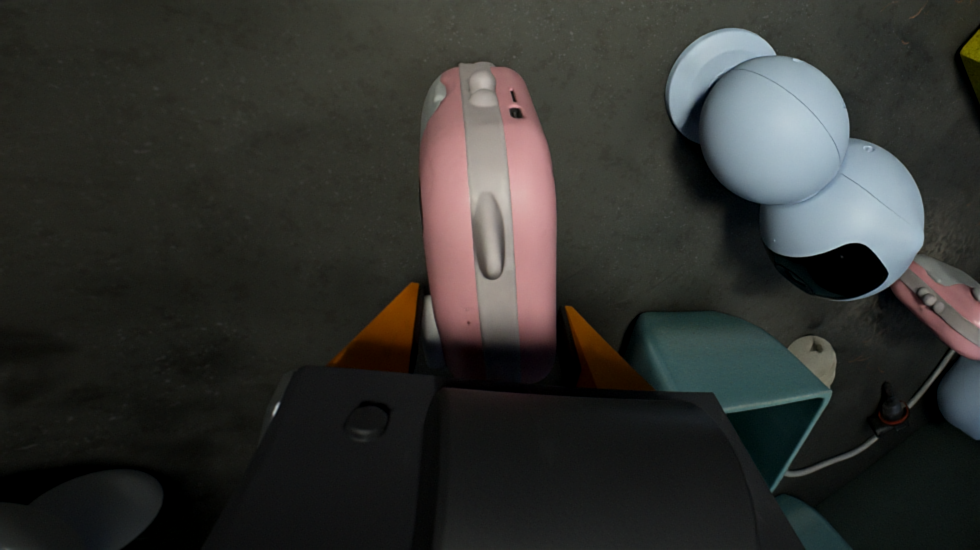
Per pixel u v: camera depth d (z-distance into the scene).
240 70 0.155
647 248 0.279
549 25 0.205
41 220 0.147
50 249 0.151
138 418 0.184
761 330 0.299
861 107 0.312
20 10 0.128
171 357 0.180
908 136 0.345
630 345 0.280
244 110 0.160
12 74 0.132
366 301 0.211
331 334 0.208
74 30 0.133
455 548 0.051
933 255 0.428
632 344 0.275
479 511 0.055
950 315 0.342
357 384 0.083
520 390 0.100
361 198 0.193
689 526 0.067
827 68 0.286
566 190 0.240
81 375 0.169
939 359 0.535
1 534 0.142
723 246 0.306
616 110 0.236
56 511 0.169
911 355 0.495
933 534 0.518
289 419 0.072
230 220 0.171
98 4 0.133
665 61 0.238
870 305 0.414
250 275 0.182
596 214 0.254
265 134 0.166
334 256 0.196
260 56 0.156
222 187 0.165
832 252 0.216
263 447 0.067
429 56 0.186
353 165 0.186
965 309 0.340
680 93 0.241
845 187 0.218
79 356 0.167
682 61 0.237
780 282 0.345
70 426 0.175
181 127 0.153
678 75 0.238
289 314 0.196
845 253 0.215
